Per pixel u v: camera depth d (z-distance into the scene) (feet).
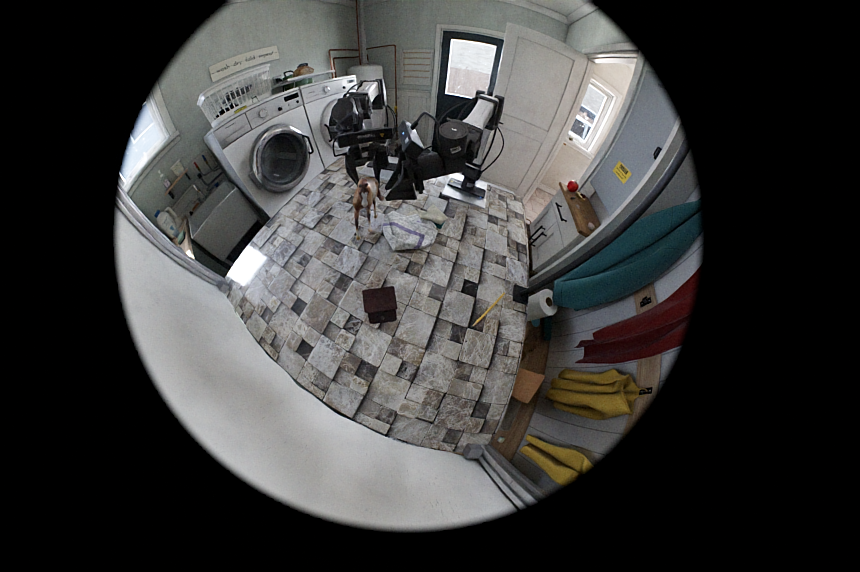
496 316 1.374
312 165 3.912
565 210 2.146
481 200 2.312
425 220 2.031
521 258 1.763
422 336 1.289
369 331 1.302
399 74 5.817
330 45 3.649
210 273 1.127
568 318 1.826
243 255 1.671
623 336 0.541
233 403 0.259
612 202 1.271
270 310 1.306
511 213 2.229
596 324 1.181
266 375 0.723
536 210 6.240
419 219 2.050
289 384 0.845
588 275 1.220
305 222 2.045
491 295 1.506
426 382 1.044
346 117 0.876
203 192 2.383
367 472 0.278
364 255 1.769
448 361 1.151
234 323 1.002
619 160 1.048
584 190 2.272
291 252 1.753
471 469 0.359
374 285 1.568
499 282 1.589
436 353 1.197
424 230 1.909
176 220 1.494
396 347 1.228
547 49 1.651
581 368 1.030
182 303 0.444
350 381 1.019
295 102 2.501
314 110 3.103
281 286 1.484
